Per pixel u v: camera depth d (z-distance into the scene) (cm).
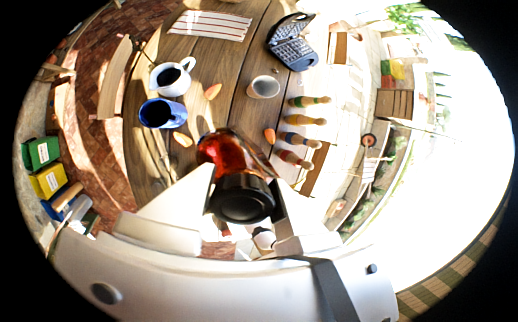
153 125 25.9
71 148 54.3
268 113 56.8
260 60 44.7
